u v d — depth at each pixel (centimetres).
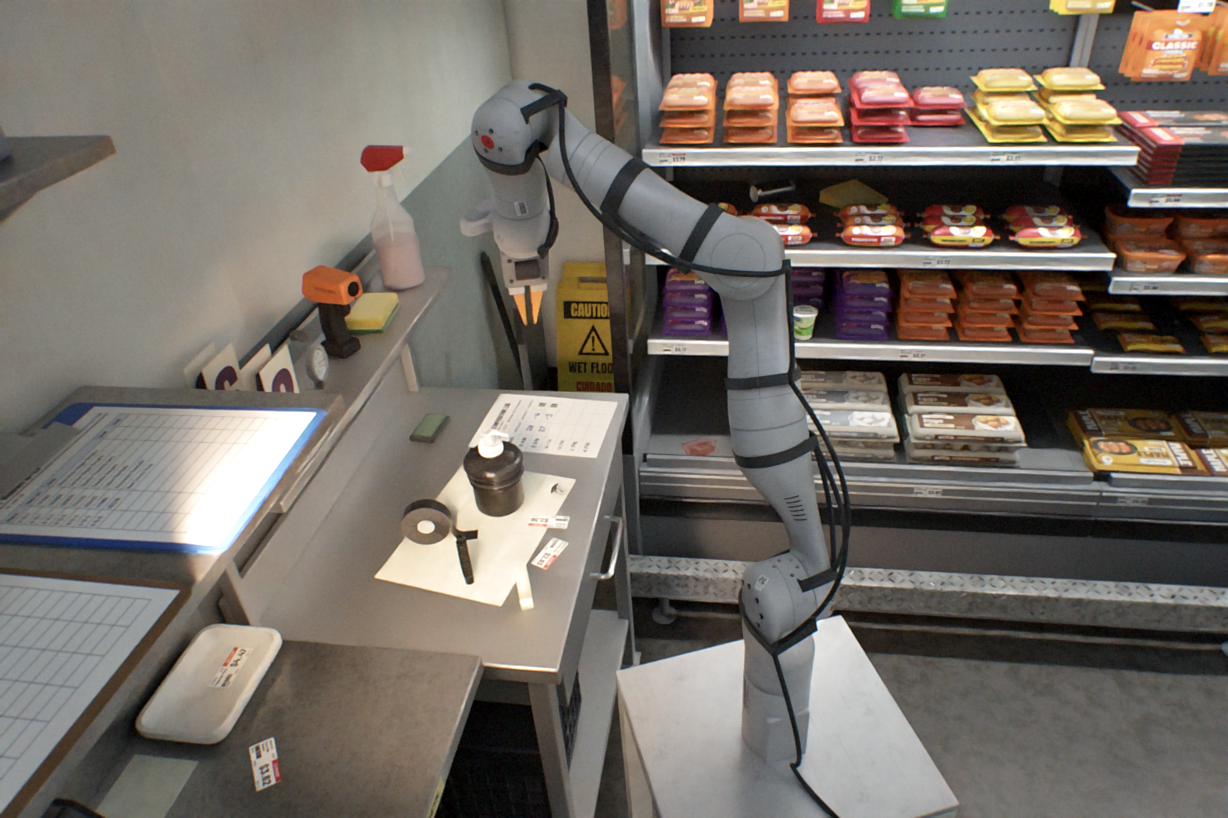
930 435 227.4
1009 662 224.8
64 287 99.0
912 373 251.0
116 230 106.8
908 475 221.0
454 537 150.0
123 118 107.3
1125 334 226.7
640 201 93.5
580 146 94.4
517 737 190.3
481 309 252.8
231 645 123.0
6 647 66.6
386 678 117.2
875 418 232.6
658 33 243.1
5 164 75.9
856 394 243.1
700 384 278.1
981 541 227.8
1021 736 206.1
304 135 150.6
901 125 211.2
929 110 219.6
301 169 150.0
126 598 70.5
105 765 106.0
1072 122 200.1
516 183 100.8
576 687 194.3
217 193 126.8
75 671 64.2
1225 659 221.7
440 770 104.9
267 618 135.8
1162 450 228.9
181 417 93.9
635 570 232.0
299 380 139.6
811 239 227.8
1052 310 220.4
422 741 108.5
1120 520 215.5
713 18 246.6
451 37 220.1
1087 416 244.1
